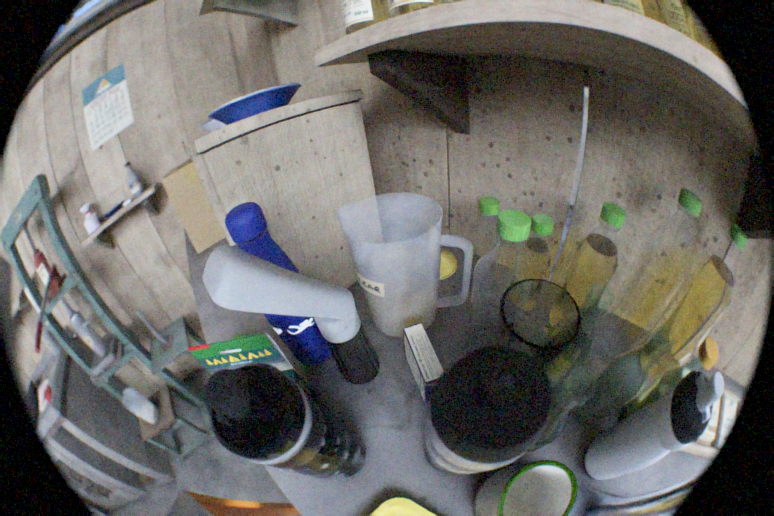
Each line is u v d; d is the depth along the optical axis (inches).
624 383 8.10
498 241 17.87
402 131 18.90
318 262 16.01
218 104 36.21
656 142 5.96
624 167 8.31
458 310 15.83
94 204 22.41
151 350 31.57
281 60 24.29
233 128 9.13
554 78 8.85
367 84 18.34
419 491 7.36
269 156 11.20
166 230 37.12
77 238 20.09
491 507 4.57
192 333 40.62
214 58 30.62
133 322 33.91
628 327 10.79
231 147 9.58
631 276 10.25
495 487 5.40
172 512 4.18
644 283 9.49
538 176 12.96
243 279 5.62
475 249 20.04
